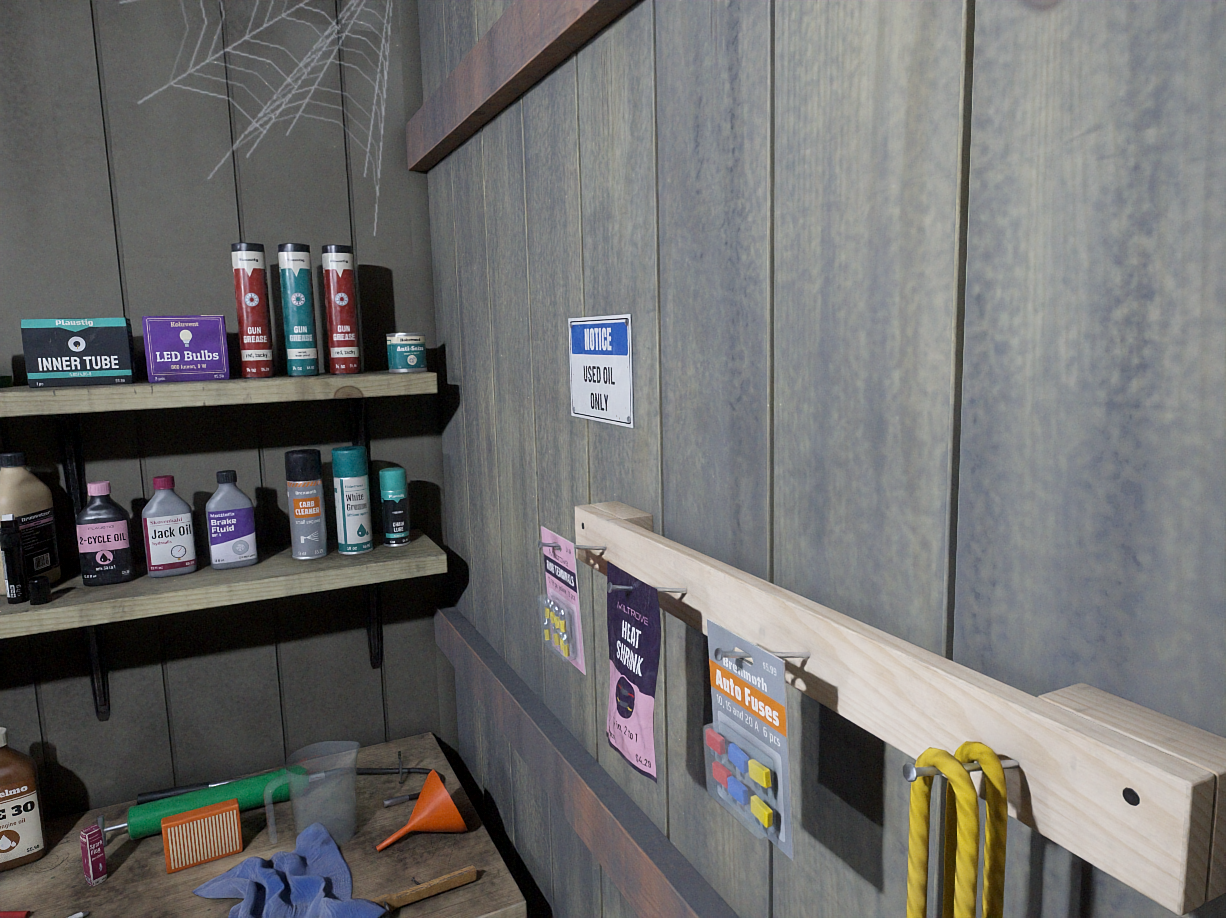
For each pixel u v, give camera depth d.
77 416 1.468
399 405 1.713
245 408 1.587
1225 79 0.370
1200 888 0.368
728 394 0.753
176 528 1.436
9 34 1.366
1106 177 0.423
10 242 1.399
